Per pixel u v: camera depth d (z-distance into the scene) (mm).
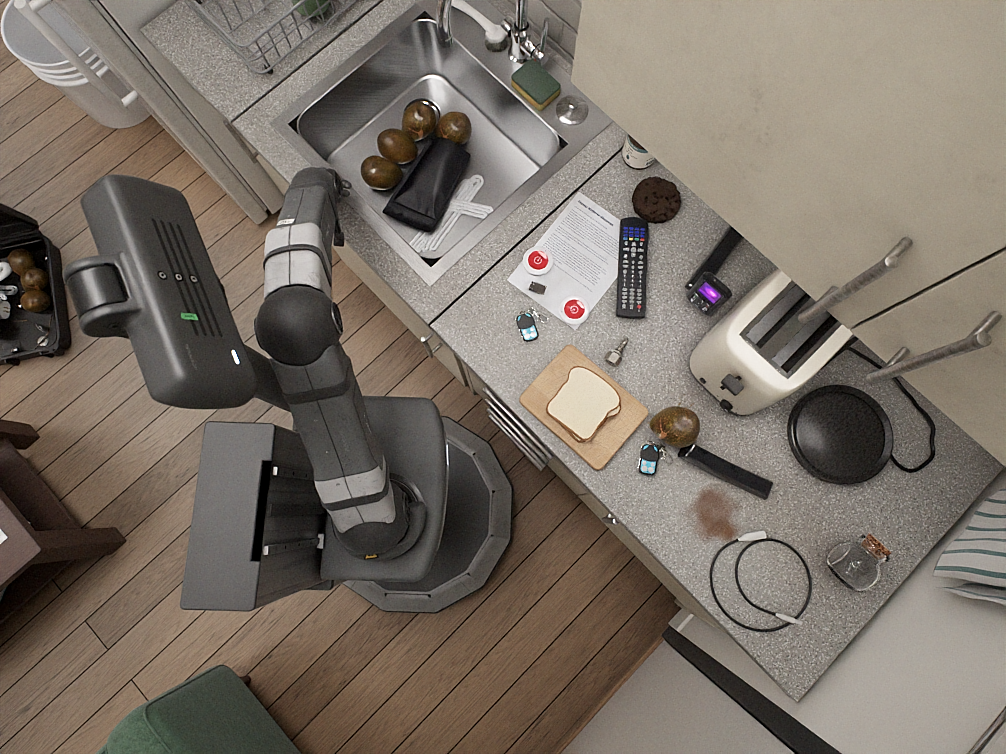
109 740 1418
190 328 531
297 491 984
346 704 1970
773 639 1151
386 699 1972
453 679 1983
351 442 855
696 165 733
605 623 2015
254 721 1712
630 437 1226
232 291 2244
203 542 849
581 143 1352
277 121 1365
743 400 1142
